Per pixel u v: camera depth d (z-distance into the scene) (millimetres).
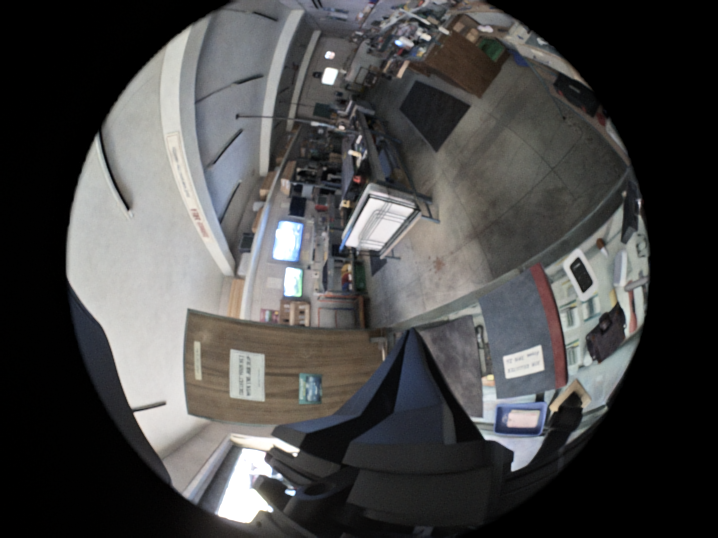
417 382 51
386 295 2843
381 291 3018
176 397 902
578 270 172
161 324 1023
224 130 1691
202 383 437
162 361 891
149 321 827
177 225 1312
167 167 864
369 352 899
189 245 1649
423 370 55
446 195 1763
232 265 2923
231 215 3043
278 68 1938
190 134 832
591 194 347
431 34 551
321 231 4368
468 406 376
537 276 274
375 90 4398
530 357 246
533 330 260
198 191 1345
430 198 1991
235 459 953
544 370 198
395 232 2187
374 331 973
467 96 1230
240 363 573
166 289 1178
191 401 362
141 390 395
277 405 564
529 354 252
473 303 481
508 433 200
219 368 513
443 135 1737
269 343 680
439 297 1767
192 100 586
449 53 689
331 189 4504
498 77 722
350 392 747
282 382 627
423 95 2024
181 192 1211
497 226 1174
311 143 5753
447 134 1670
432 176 1986
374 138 3204
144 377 518
